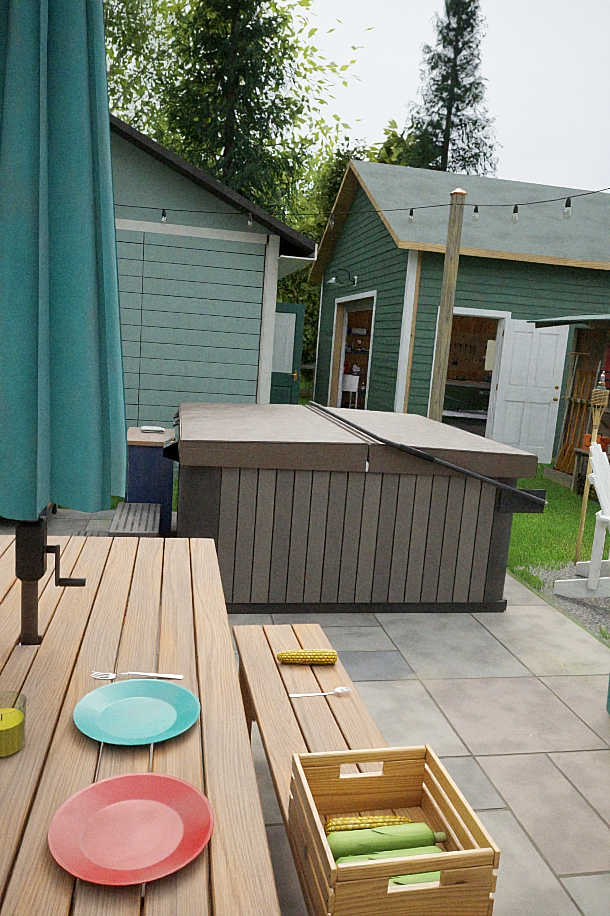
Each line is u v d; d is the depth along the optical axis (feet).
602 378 15.976
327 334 46.809
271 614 12.381
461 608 13.118
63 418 4.633
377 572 12.588
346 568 12.459
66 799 3.584
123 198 20.973
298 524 12.141
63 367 4.601
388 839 4.574
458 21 61.382
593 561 14.001
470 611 13.166
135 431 15.914
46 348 4.541
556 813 7.522
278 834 6.884
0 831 3.325
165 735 4.143
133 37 65.918
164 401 22.266
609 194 41.679
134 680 4.723
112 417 5.055
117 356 5.055
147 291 21.575
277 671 7.240
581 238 33.688
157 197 21.149
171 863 3.152
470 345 51.434
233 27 53.352
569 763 8.469
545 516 21.606
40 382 4.467
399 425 15.592
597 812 7.596
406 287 30.894
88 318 4.638
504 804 7.605
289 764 5.665
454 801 4.656
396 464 12.213
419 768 5.140
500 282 31.542
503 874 6.573
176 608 6.171
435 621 12.627
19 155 4.277
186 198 21.312
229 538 11.948
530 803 7.658
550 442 32.476
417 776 5.148
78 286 4.564
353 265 40.668
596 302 32.600
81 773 3.800
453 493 12.597
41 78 4.269
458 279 31.140
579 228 34.989
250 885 3.110
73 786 3.689
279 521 12.065
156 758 3.984
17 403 4.430
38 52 4.283
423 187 36.499
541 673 10.842
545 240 32.542
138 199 21.057
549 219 35.430
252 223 21.811
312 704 6.632
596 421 16.130
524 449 32.555
